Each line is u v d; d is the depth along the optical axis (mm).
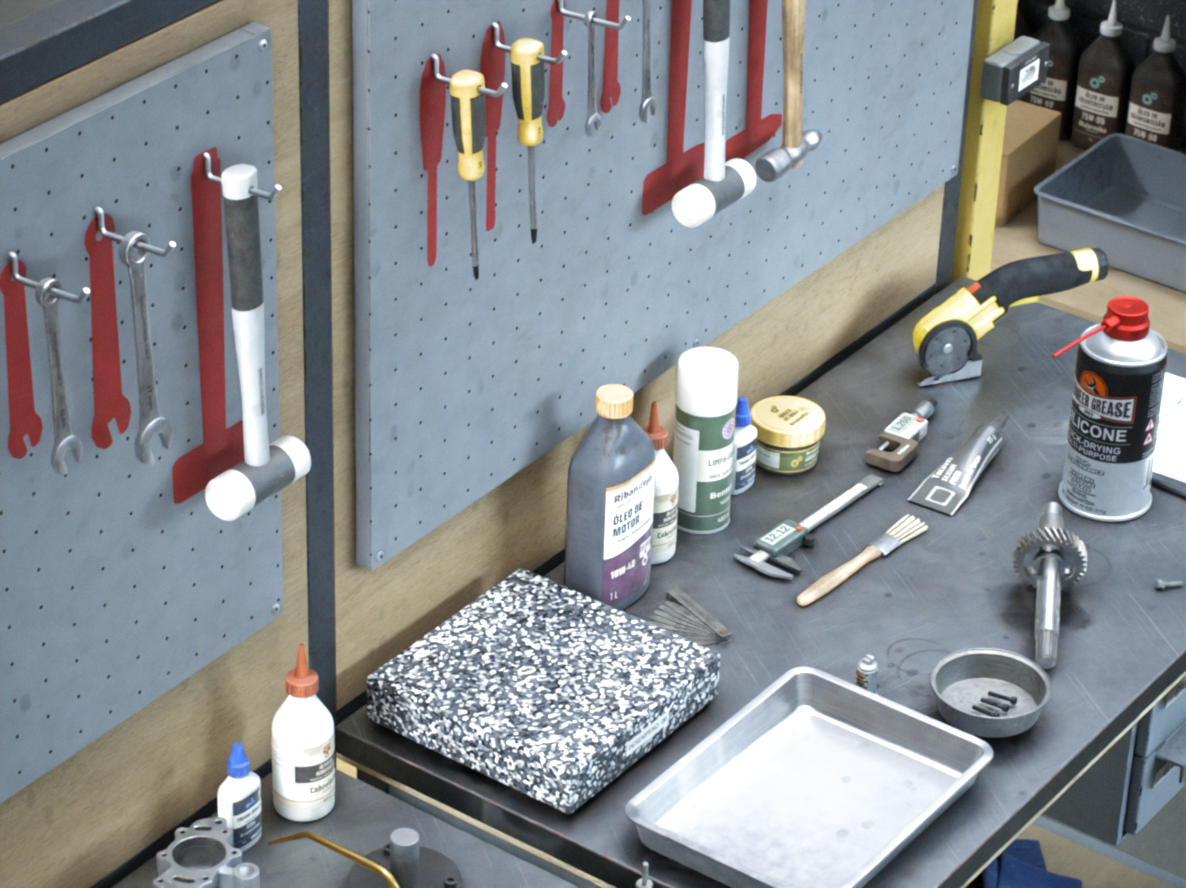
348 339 3194
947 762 3335
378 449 3258
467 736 3287
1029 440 3875
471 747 3290
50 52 2722
